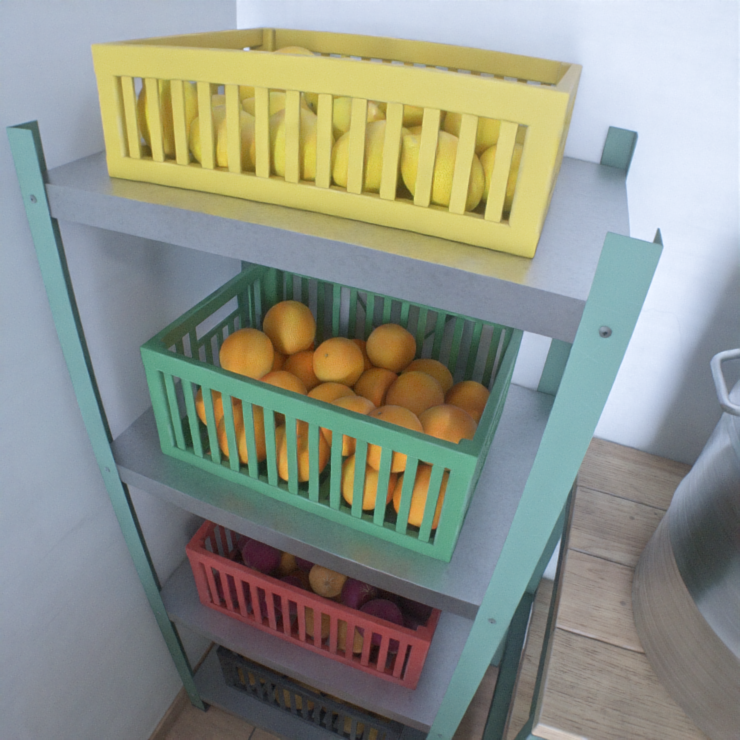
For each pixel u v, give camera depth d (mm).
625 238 326
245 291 969
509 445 787
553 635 615
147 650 983
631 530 748
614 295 347
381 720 1064
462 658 644
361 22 693
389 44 613
